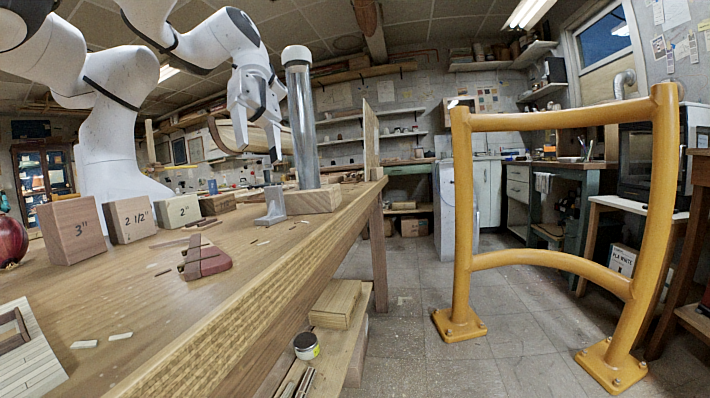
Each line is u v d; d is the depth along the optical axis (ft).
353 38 7.468
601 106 1.832
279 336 0.739
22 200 5.173
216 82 9.375
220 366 0.309
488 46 7.297
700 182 1.090
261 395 1.768
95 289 0.384
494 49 6.901
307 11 5.603
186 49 1.143
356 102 9.104
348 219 1.180
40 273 0.447
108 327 0.262
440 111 8.246
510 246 6.051
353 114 8.779
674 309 1.336
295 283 0.596
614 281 1.824
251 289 0.420
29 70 0.470
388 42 7.918
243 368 0.541
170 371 0.225
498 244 6.341
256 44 1.362
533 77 6.763
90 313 0.291
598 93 4.045
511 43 6.703
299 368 2.122
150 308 0.331
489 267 3.052
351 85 9.002
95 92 0.952
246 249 0.646
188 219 1.117
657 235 1.332
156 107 10.394
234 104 1.095
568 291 3.476
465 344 2.927
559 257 2.638
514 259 3.005
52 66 0.560
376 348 3.144
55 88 0.690
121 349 0.221
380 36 6.319
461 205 2.890
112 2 3.097
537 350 2.453
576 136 4.226
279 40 6.976
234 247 0.673
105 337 0.237
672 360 1.315
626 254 2.483
